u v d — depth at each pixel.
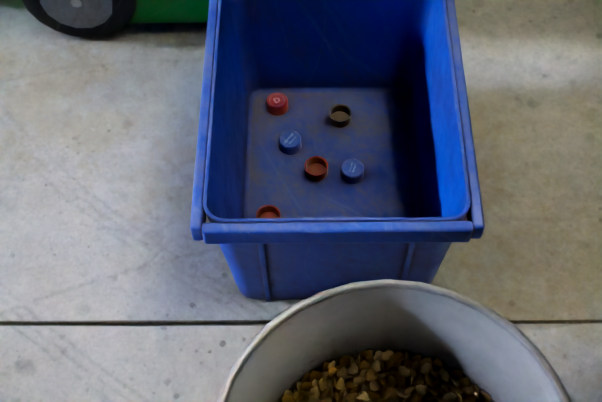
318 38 1.166
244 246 0.924
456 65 0.981
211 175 0.919
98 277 1.087
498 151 1.182
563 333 1.033
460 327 0.757
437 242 0.882
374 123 1.207
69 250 1.109
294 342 0.755
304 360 0.776
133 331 1.045
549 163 1.170
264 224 0.869
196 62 1.282
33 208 1.146
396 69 1.211
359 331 0.783
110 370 1.018
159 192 1.156
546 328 1.037
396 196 1.139
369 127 1.203
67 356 1.029
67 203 1.149
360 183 1.152
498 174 1.161
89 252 1.107
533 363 0.714
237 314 1.055
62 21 1.268
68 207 1.145
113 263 1.097
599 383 0.997
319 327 0.763
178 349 1.031
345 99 1.231
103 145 1.201
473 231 0.871
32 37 1.317
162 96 1.247
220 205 0.963
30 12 1.264
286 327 0.739
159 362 1.022
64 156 1.192
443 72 1.015
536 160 1.173
